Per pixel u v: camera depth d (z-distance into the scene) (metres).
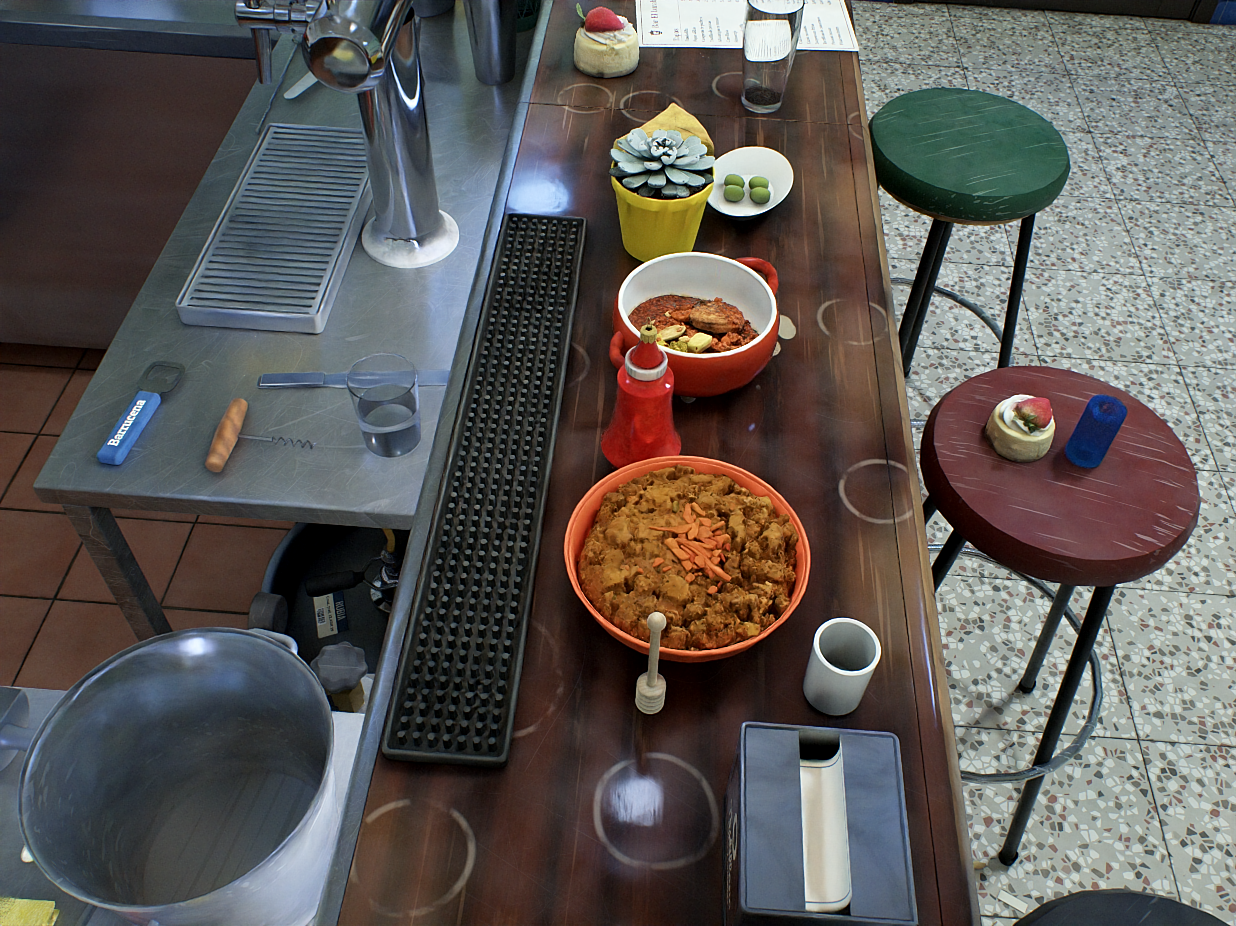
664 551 0.792
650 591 0.771
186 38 1.782
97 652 1.976
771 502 0.841
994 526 1.276
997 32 3.605
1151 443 1.363
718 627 0.758
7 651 1.971
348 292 1.342
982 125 1.826
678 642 0.753
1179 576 2.174
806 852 0.625
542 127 1.245
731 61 1.356
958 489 1.311
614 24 1.286
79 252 2.139
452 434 0.933
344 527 1.772
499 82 1.662
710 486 0.833
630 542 0.792
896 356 1.024
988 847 1.798
